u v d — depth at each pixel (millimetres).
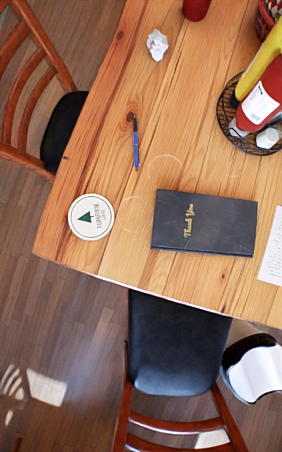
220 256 454
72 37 1256
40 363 1182
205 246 442
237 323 1038
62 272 1202
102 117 465
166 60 471
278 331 1189
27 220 1213
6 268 1202
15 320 1191
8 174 1223
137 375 719
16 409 1170
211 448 554
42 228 456
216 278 453
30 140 1230
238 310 450
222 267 454
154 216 444
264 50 301
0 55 506
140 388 721
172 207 445
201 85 469
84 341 1188
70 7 1264
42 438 1164
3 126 565
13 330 1189
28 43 1255
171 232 443
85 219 455
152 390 718
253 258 454
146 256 454
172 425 612
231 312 450
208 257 454
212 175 461
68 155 462
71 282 1200
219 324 723
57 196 459
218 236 443
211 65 471
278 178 461
